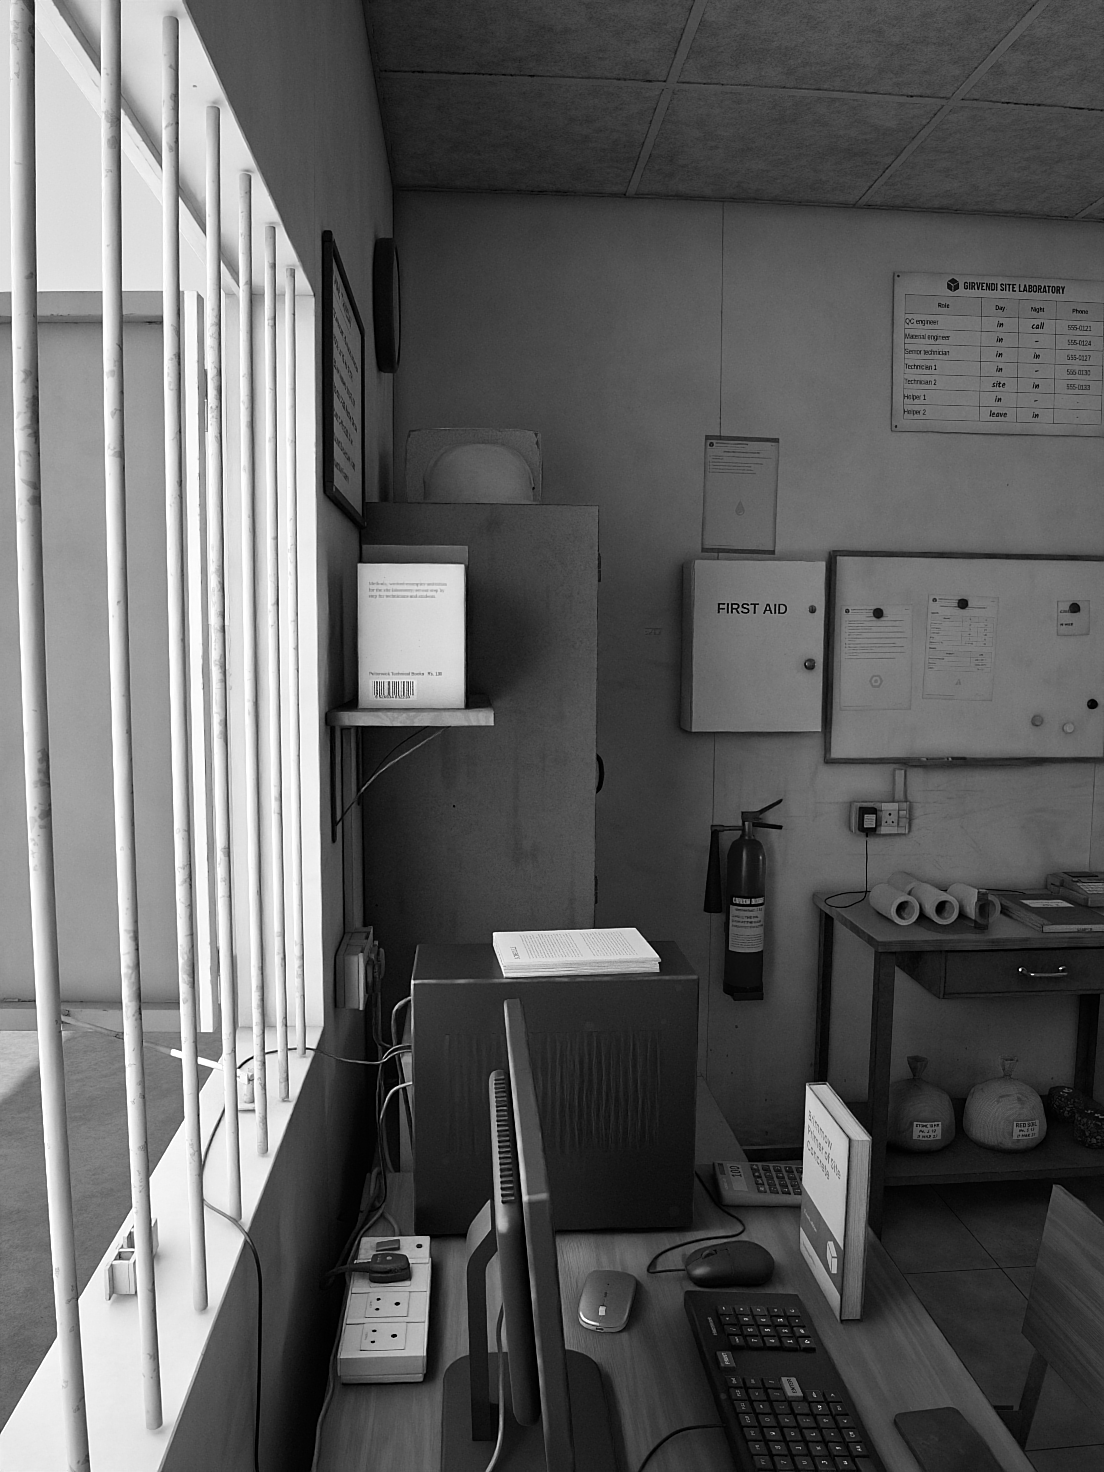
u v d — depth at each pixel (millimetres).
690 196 2865
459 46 2126
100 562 1407
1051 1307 1348
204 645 1401
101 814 1439
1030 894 2967
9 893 1445
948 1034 3160
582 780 2070
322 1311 1453
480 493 2074
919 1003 3144
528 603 2030
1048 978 2667
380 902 2066
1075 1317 1300
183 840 807
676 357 2917
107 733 1429
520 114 2413
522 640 2036
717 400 2936
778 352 2935
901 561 3000
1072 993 2676
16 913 1448
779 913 3088
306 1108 1331
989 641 3038
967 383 2973
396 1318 1178
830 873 3087
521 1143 877
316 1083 1421
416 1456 1017
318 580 1455
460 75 2233
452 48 2133
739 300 2914
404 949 2078
